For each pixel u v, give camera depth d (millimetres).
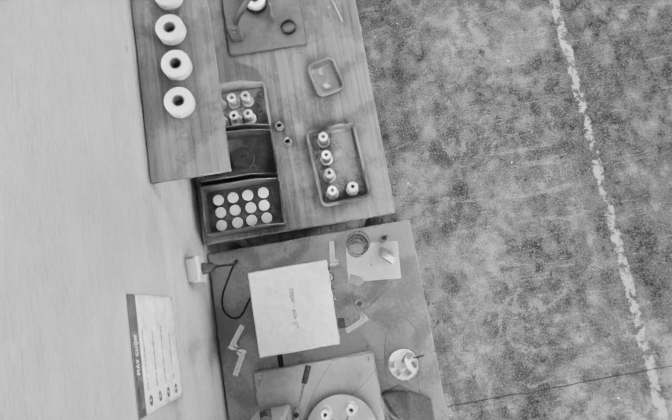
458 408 2563
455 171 2773
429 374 1821
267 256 1891
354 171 1892
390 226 1912
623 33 2915
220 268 1883
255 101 1937
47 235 833
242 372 1820
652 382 2589
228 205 1868
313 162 1870
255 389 1756
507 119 2824
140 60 1445
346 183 1884
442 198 2747
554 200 2747
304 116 1932
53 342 800
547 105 2839
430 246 2702
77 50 1065
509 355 2609
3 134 759
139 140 1359
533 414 2560
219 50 1976
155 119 1415
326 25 1996
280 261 1888
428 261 2689
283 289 1663
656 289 2669
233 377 1817
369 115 1934
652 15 2935
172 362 1322
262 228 1840
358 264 1886
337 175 1889
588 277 2678
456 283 2670
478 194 2751
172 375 1306
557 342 2621
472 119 2824
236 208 1859
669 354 2613
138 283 1187
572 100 2845
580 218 2731
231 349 1831
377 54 2887
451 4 2942
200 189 1795
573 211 2738
